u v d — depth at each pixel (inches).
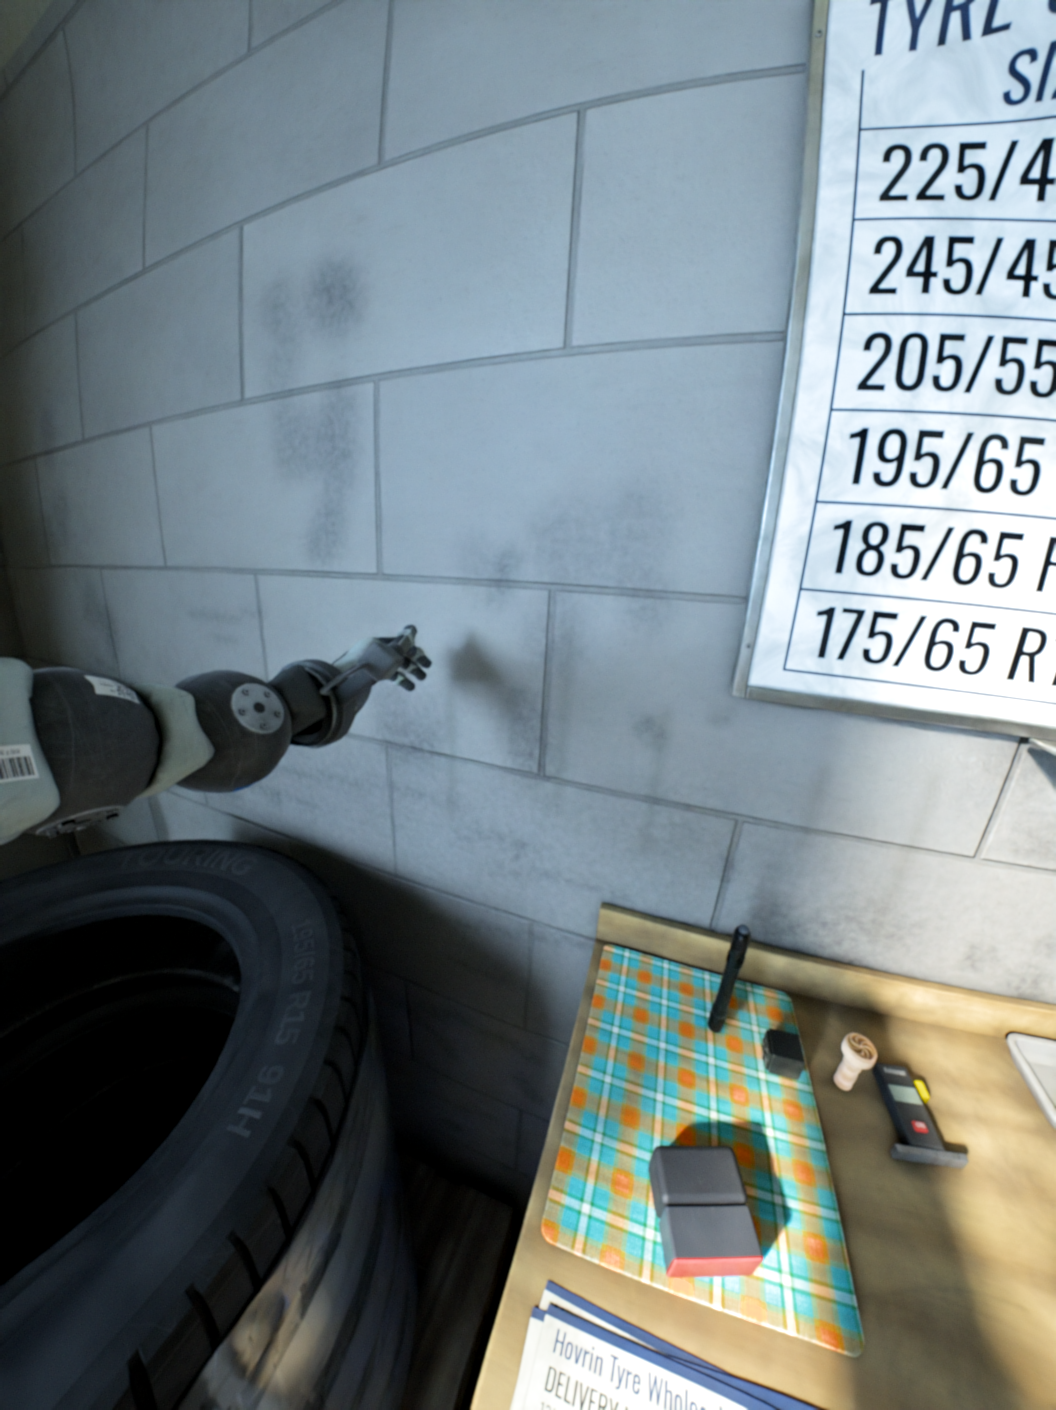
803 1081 13.31
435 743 20.53
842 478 12.29
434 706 20.01
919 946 15.20
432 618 18.88
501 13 11.82
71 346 23.24
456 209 14.26
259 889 20.08
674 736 16.53
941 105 8.85
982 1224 9.09
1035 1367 6.92
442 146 13.77
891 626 12.79
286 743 9.05
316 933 17.71
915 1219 9.43
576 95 12.02
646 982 17.20
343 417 17.92
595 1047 14.50
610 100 11.77
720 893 17.49
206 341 19.45
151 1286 7.13
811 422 12.19
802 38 9.66
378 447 17.72
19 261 23.56
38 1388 5.88
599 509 15.39
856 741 14.36
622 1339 7.59
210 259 18.24
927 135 9.18
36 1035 17.64
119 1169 21.17
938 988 14.92
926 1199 9.84
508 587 17.32
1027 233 9.07
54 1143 18.02
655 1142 11.65
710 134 11.24
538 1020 23.07
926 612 12.37
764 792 15.88
